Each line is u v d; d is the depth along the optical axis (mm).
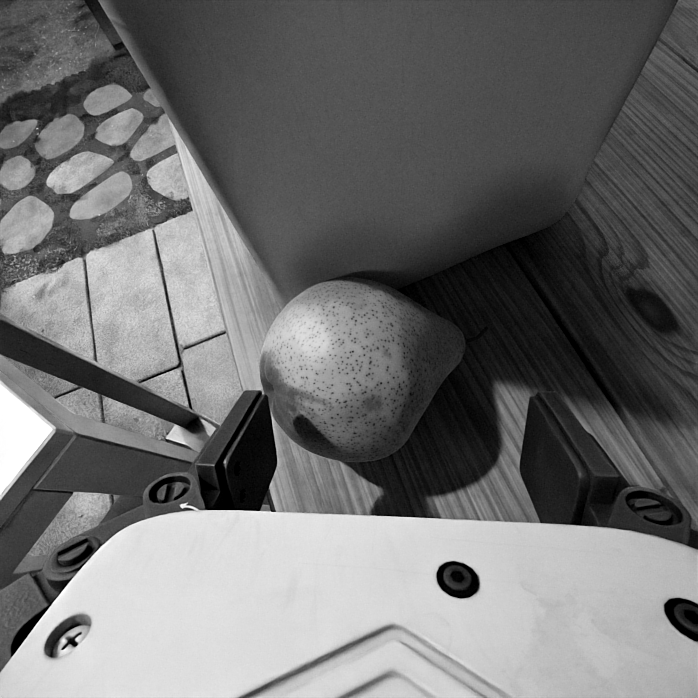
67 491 258
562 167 185
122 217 1463
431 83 124
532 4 115
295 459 206
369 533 62
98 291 1354
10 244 1502
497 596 52
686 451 180
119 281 1356
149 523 67
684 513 79
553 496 105
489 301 222
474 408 202
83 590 57
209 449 104
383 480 196
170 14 84
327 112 120
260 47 97
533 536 60
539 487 115
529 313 216
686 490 174
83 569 62
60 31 2026
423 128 138
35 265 1443
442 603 51
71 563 83
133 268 1367
